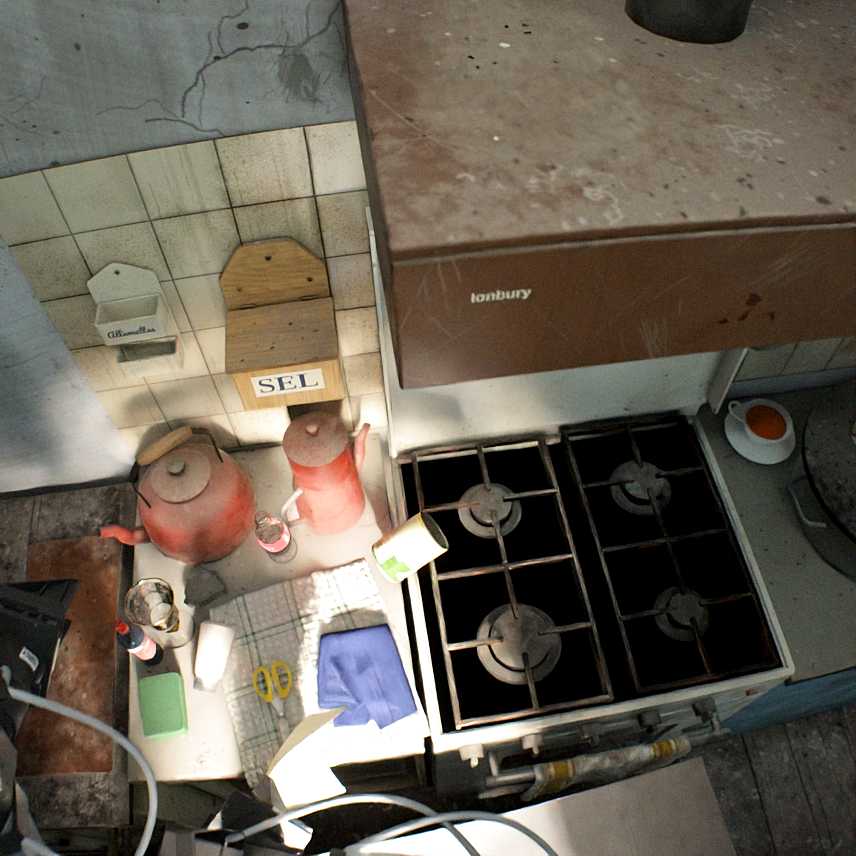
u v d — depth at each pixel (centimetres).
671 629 115.0
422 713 108.9
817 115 50.2
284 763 104.4
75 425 123.4
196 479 115.2
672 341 53.2
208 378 117.7
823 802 171.7
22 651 61.4
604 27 57.6
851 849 164.5
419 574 122.3
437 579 119.0
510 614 115.5
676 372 124.0
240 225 93.2
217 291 102.3
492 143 47.9
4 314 98.9
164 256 95.3
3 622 62.1
